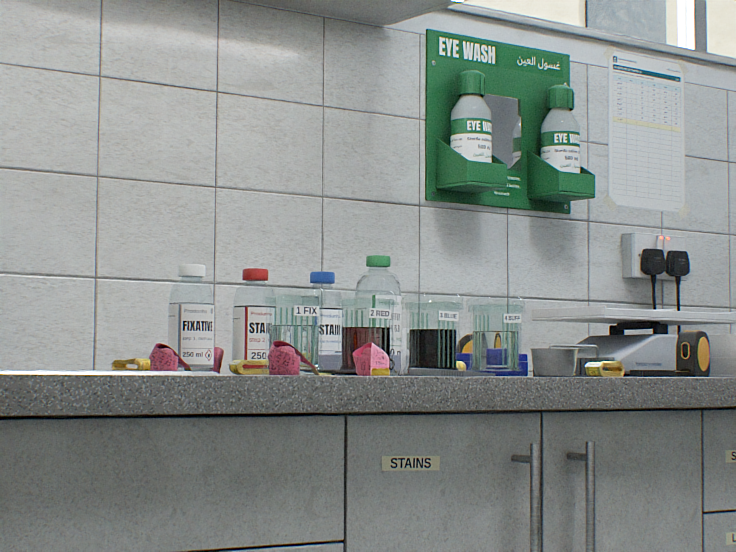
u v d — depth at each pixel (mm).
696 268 2883
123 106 2164
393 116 2461
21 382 1374
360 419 1650
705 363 2135
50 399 1390
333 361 1938
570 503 1833
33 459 1419
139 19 2187
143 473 1488
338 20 2404
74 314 2100
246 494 1558
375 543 1653
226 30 2276
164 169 2199
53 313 2081
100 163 2137
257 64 2306
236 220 2268
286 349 1661
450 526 1718
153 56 2198
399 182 2459
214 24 2264
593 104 2739
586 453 1802
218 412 1497
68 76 2114
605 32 2832
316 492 1610
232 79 2278
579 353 2388
